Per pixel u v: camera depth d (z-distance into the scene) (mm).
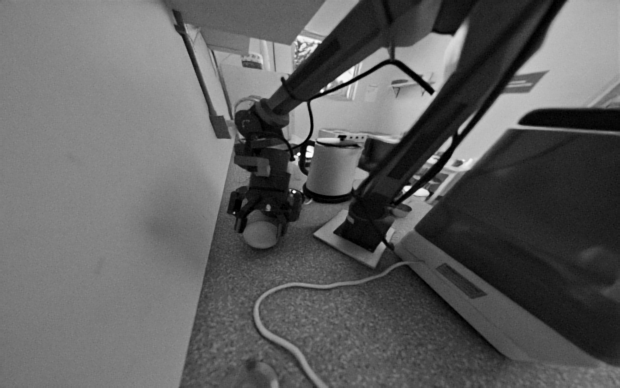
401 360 171
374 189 213
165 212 186
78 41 127
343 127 2644
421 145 168
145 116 191
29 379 68
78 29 129
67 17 122
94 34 144
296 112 2223
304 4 327
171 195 206
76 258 93
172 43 346
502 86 105
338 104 2345
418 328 198
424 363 170
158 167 193
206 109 525
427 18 124
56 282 83
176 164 238
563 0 82
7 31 87
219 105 863
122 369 104
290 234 335
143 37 229
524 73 1264
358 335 188
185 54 428
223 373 155
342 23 136
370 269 270
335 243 308
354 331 191
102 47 150
